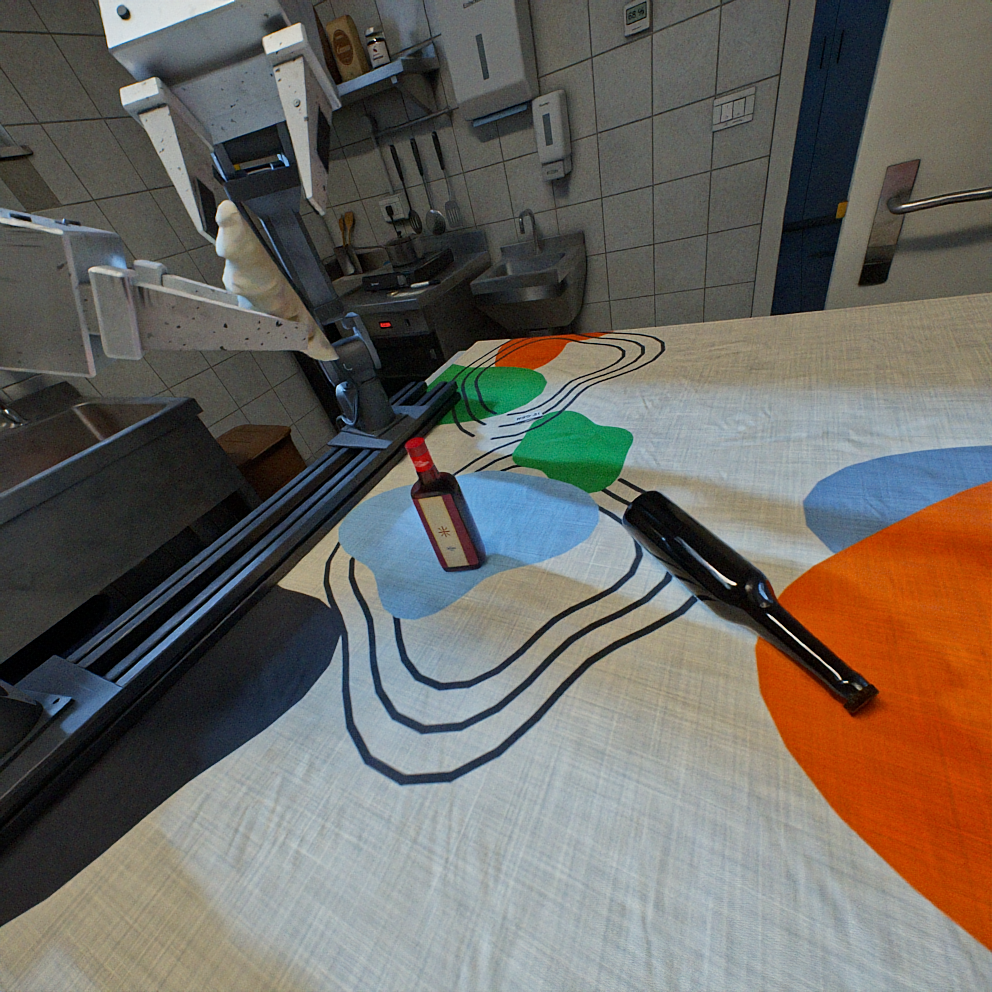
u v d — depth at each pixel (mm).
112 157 1758
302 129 259
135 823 417
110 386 1779
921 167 829
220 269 2084
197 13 252
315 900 340
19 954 366
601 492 609
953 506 473
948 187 832
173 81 274
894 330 753
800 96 1569
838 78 3581
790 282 3362
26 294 199
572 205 2002
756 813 319
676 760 351
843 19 3421
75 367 214
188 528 1989
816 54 3553
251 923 341
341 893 339
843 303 978
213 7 251
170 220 1916
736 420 665
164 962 338
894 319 779
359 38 1864
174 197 1925
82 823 429
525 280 1889
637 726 374
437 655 469
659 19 1593
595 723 383
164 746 468
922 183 839
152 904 366
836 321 821
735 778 336
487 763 379
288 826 381
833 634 399
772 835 310
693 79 1642
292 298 254
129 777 452
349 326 729
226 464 1532
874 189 864
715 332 905
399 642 493
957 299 780
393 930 317
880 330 763
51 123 1624
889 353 706
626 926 293
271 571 615
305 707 460
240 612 580
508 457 730
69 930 368
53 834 429
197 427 1449
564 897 308
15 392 1578
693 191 1817
